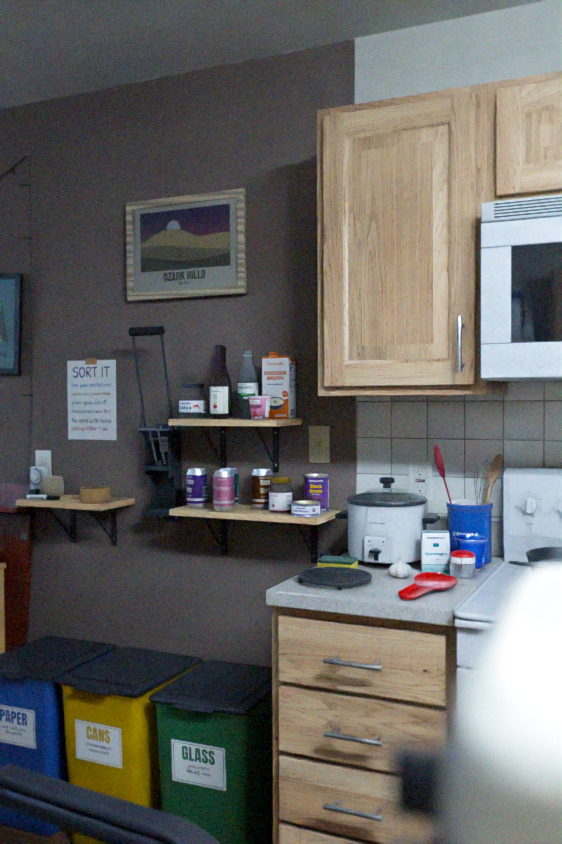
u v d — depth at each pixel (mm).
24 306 3027
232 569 2692
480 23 2310
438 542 2111
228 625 2704
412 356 2094
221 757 2274
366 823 1858
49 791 1362
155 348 2793
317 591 1915
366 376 2139
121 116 2825
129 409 2845
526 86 1952
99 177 2870
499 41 2290
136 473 2840
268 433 2624
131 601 2864
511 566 2188
